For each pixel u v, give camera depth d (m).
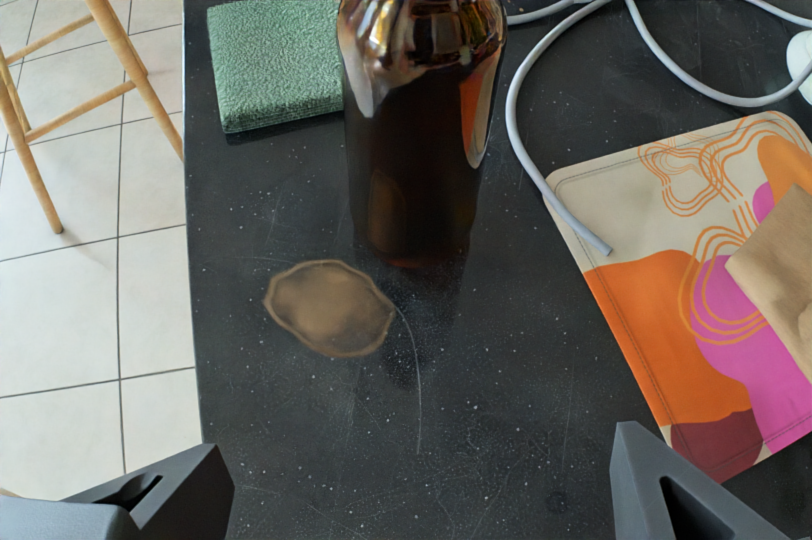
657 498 0.121
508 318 0.368
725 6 0.500
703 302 0.371
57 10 1.831
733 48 0.475
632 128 0.433
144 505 0.116
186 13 0.485
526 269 0.382
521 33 0.473
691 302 0.371
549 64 0.459
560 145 0.425
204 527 0.134
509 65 0.457
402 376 0.353
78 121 1.612
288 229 0.394
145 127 1.597
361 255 0.386
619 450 0.138
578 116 0.436
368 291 0.376
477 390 0.349
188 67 0.457
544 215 0.400
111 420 1.255
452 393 0.348
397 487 0.325
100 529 0.098
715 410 0.341
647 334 0.362
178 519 0.122
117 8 1.819
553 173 0.412
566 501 0.322
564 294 0.375
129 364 1.311
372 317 0.368
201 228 0.394
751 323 0.365
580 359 0.357
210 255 0.386
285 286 0.376
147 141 1.576
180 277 1.404
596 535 0.313
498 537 0.314
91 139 1.583
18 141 1.225
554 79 0.452
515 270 0.382
